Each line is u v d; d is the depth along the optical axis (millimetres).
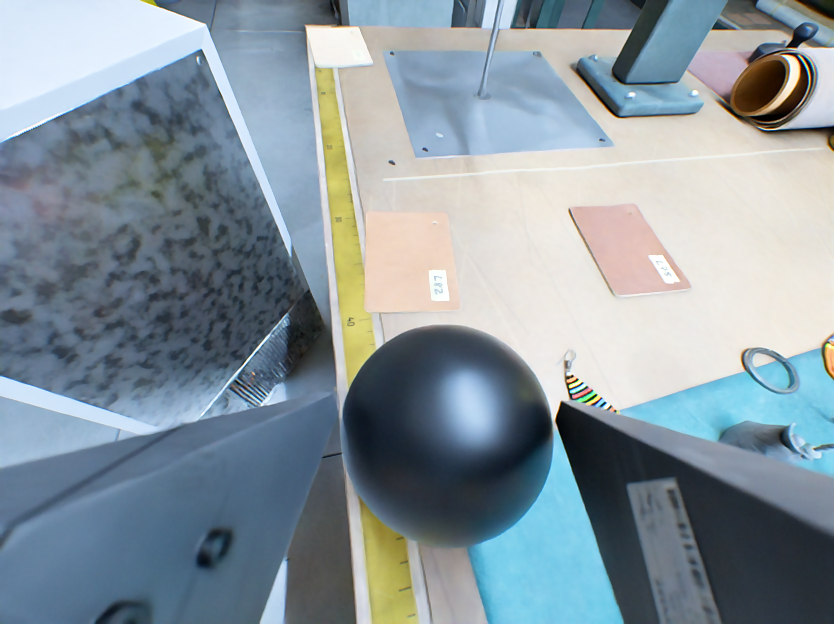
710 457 58
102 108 374
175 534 51
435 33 476
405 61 424
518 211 299
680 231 304
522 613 155
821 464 204
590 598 160
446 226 278
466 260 264
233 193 579
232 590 65
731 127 410
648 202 322
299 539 856
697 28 370
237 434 65
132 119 403
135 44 391
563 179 329
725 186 346
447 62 433
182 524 52
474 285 252
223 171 544
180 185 489
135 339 526
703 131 400
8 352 389
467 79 415
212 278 615
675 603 58
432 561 163
